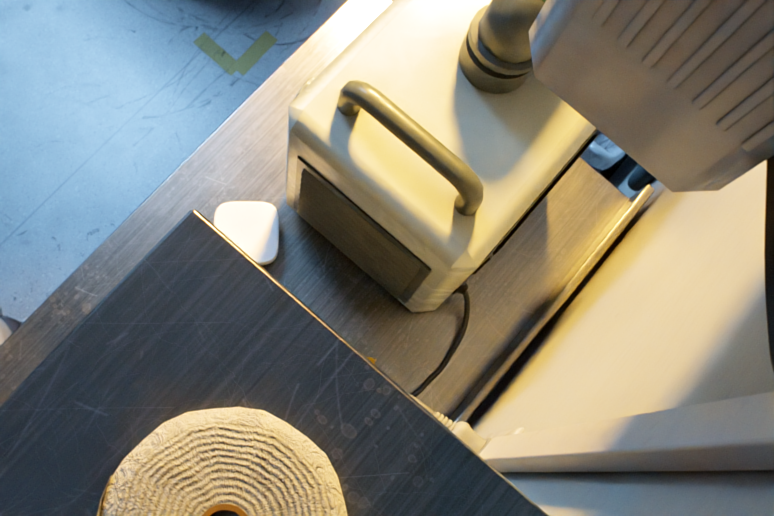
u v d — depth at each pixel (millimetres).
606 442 446
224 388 383
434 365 1065
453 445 389
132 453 330
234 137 1098
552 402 725
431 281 896
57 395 374
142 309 386
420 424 389
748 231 589
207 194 1078
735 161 323
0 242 1885
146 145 1969
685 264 680
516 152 834
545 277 1106
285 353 389
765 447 294
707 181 346
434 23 854
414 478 384
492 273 1099
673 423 382
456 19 858
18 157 1930
